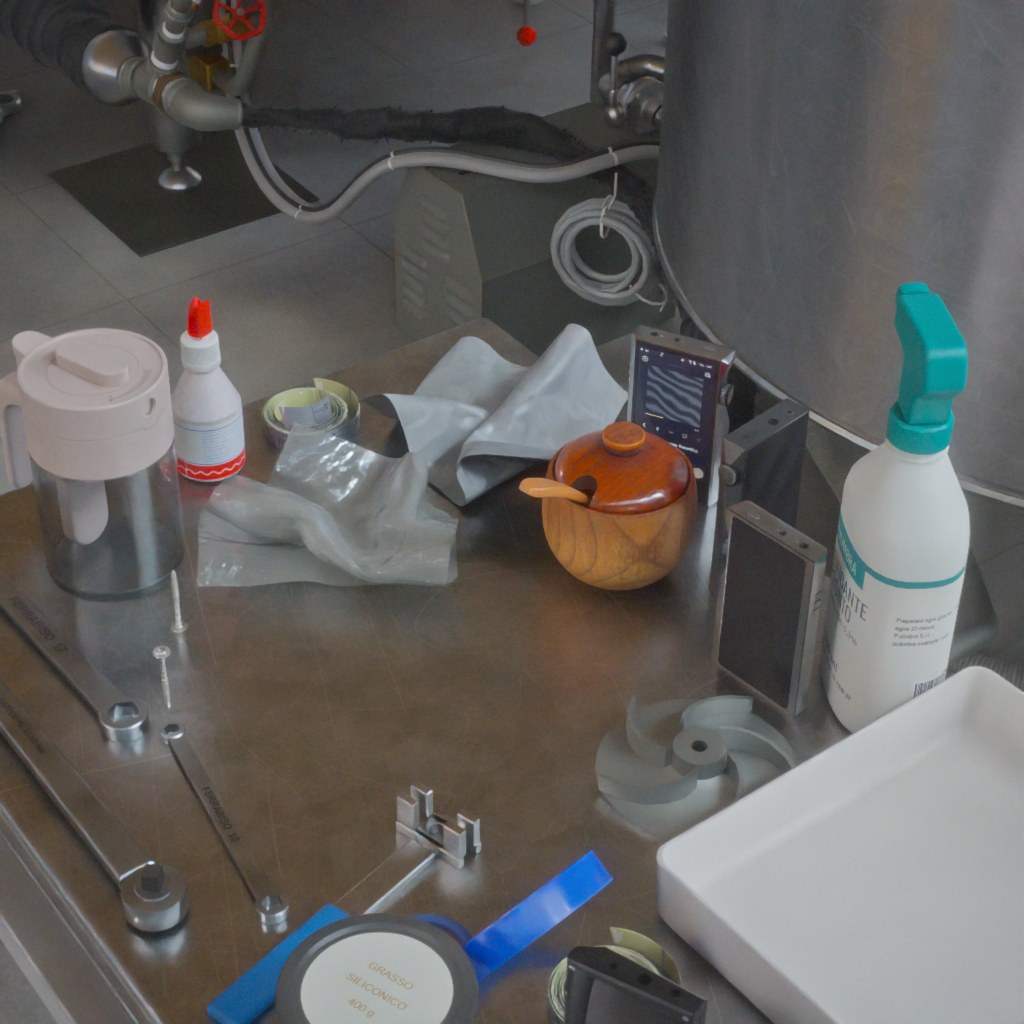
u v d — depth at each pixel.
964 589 2.287
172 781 1.175
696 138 2.172
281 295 3.205
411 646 1.269
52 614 1.288
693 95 2.161
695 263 2.237
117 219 3.376
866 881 1.118
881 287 1.976
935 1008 1.050
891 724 1.164
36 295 3.196
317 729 1.210
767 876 1.119
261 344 3.095
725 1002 1.055
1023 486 1.995
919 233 1.917
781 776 1.120
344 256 3.301
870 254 1.969
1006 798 1.168
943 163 1.864
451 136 2.912
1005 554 2.720
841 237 1.988
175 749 1.187
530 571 1.328
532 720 1.218
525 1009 1.050
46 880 1.125
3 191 3.453
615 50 2.874
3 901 1.151
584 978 0.937
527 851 1.136
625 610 1.298
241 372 3.035
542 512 1.307
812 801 1.149
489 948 0.989
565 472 1.279
